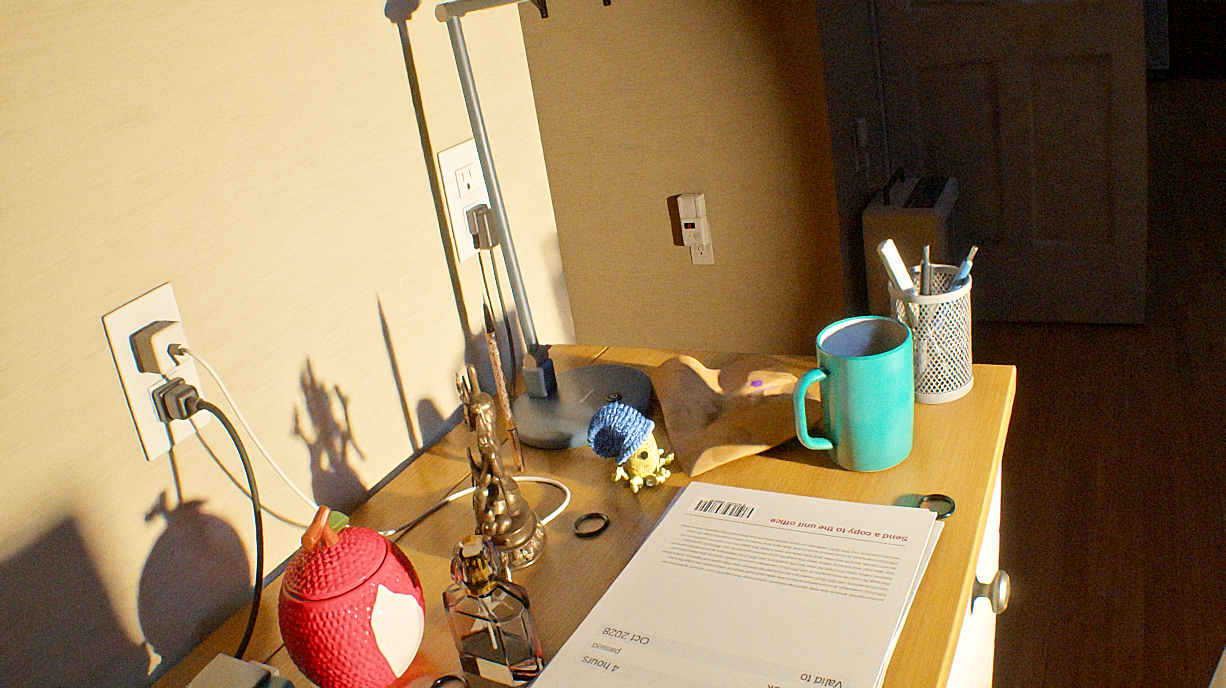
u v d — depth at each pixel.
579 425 0.868
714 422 0.855
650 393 0.913
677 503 0.722
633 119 2.460
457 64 0.846
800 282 2.386
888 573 0.588
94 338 0.600
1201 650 1.362
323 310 0.813
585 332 2.822
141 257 0.636
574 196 2.655
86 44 0.576
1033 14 2.364
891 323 0.743
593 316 2.783
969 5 2.450
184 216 0.671
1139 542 1.671
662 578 0.636
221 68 0.693
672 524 0.696
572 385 0.957
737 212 2.406
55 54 0.553
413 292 0.922
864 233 2.331
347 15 0.818
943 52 2.535
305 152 0.784
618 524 0.732
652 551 0.668
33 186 0.546
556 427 0.874
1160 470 1.866
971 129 2.583
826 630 0.551
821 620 0.561
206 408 0.621
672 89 2.367
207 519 0.698
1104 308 2.564
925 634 0.543
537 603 0.655
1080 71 2.360
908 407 0.713
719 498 0.716
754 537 0.659
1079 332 2.581
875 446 0.712
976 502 0.656
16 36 0.522
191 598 0.681
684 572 0.637
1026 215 2.590
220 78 0.693
